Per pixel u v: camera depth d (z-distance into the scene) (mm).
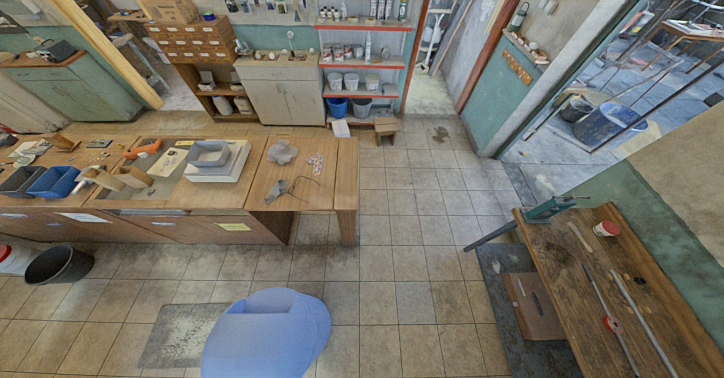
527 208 1277
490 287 1582
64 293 1664
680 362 853
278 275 1797
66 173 1164
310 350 879
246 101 2698
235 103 2952
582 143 2853
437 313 1663
